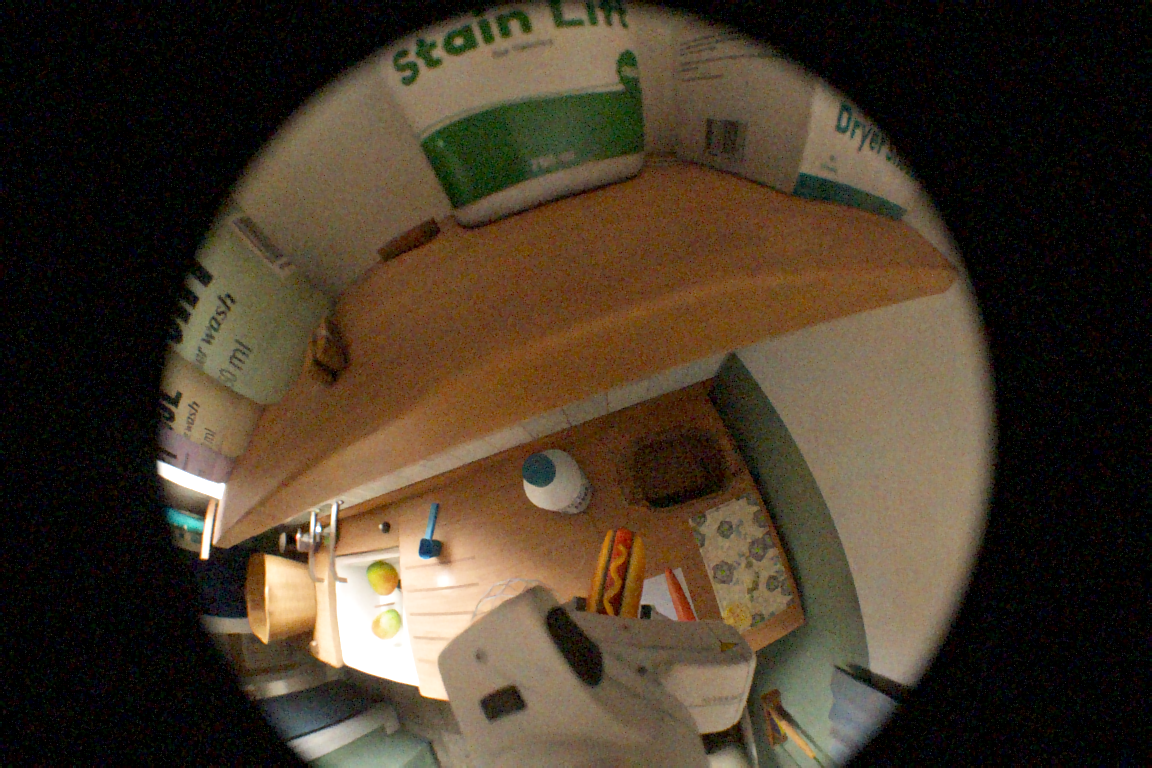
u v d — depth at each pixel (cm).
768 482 43.2
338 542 62.4
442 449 5.8
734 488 45.5
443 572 51.2
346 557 63.5
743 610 32.3
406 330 5.3
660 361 5.1
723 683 7.4
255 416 9.2
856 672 14.2
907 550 11.5
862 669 13.1
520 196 6.9
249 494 5.5
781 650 40.0
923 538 9.4
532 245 5.7
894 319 11.0
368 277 11.8
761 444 43.1
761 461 44.4
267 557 41.1
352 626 56.0
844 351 19.1
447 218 12.6
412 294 6.5
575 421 51.3
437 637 43.8
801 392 28.9
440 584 50.0
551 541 49.8
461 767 67.5
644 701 5.1
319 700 59.3
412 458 5.8
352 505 59.1
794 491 35.2
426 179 10.6
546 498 33.1
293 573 48.8
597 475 54.1
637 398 49.7
